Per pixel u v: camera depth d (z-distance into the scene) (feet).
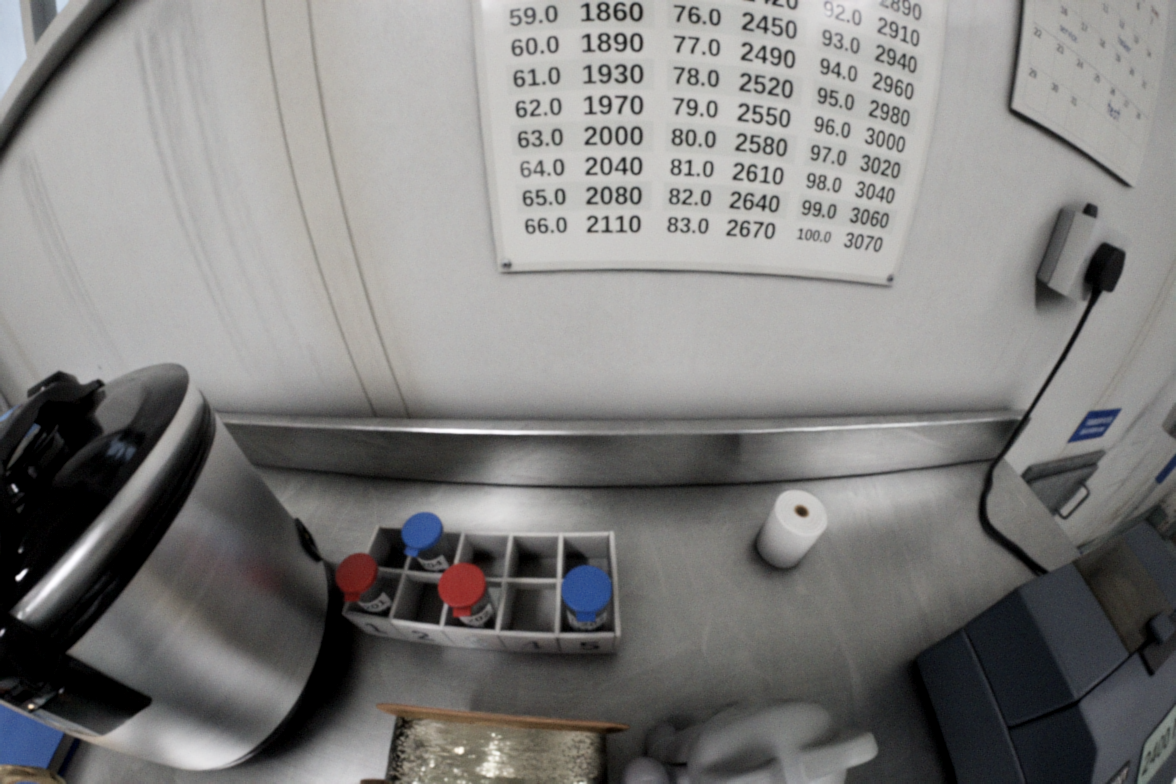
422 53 0.620
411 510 1.189
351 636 0.815
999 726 0.333
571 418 1.236
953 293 0.867
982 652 0.446
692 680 0.737
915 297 0.895
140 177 0.696
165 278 0.929
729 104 0.659
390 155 0.761
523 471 1.231
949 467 1.171
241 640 0.471
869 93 0.587
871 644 0.721
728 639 0.811
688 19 0.557
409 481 1.297
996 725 0.340
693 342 1.046
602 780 0.403
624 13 0.560
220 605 0.445
